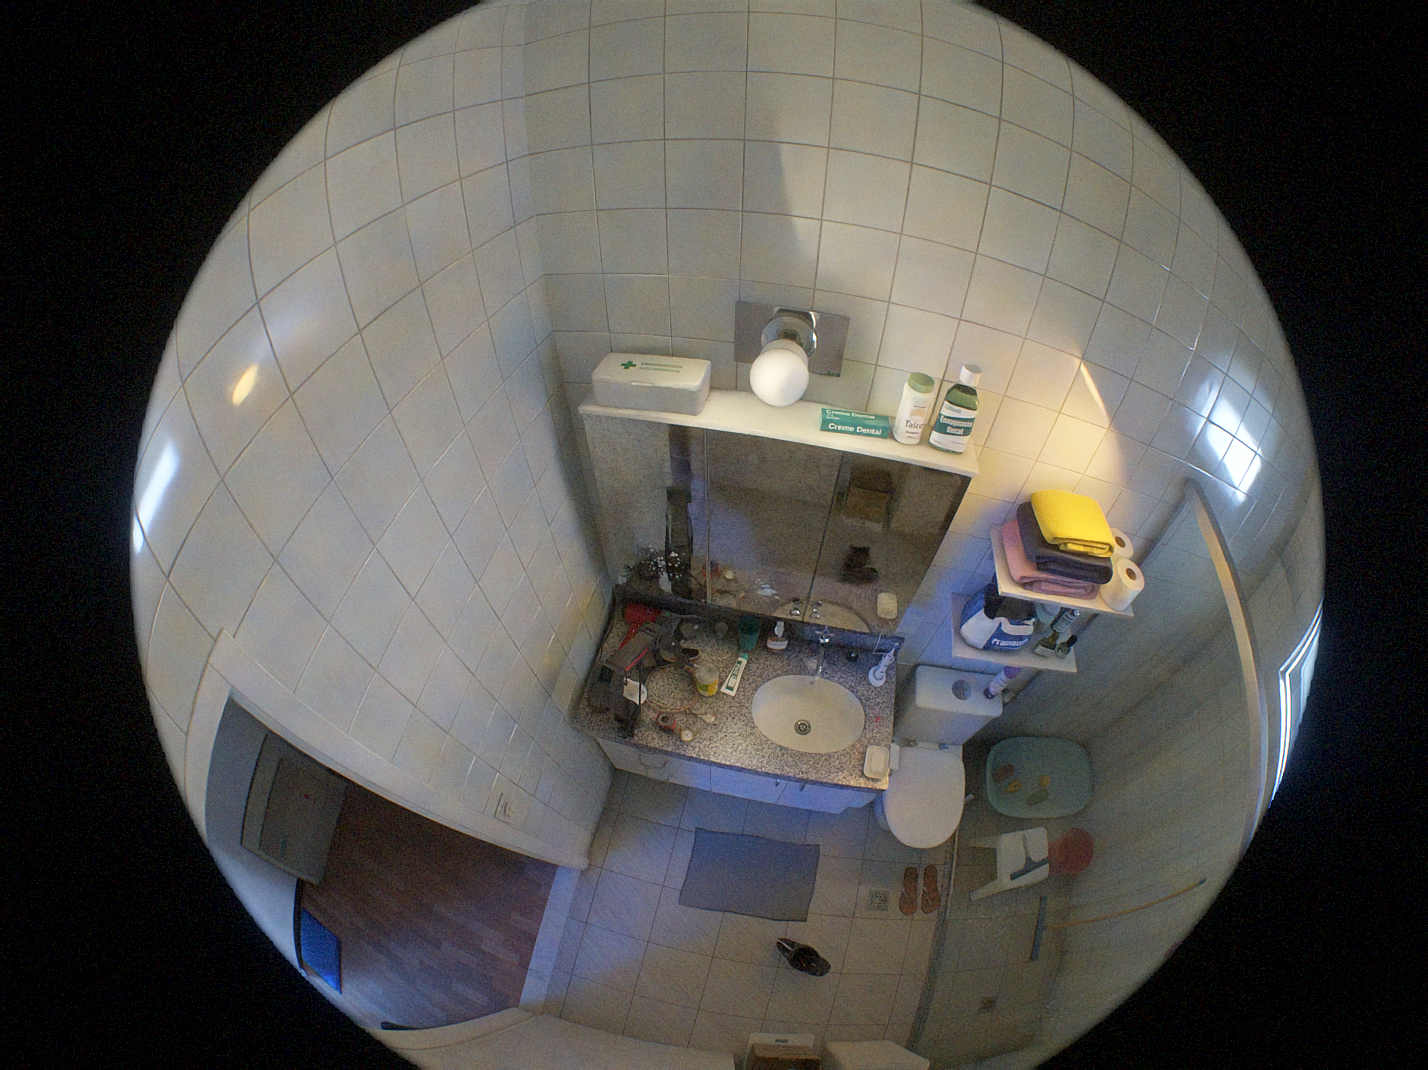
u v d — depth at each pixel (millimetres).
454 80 436
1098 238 632
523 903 1869
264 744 1561
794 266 891
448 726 945
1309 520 663
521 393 1047
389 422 663
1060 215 636
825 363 1039
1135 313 712
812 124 652
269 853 1323
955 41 412
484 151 629
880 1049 1248
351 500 611
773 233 845
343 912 1570
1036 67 375
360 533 643
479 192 675
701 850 2105
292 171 249
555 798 1607
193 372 248
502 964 1631
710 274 941
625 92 639
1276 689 803
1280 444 668
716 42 534
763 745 1624
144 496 188
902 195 722
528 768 1371
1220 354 649
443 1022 1280
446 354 760
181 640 282
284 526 480
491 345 887
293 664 510
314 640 557
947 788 1871
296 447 479
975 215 706
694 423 1077
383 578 713
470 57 421
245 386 357
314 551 546
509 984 1561
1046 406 967
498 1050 841
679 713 1692
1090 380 877
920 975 1643
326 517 563
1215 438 814
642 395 1058
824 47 512
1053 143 519
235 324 301
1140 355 777
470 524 956
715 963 1748
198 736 281
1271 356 513
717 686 1731
